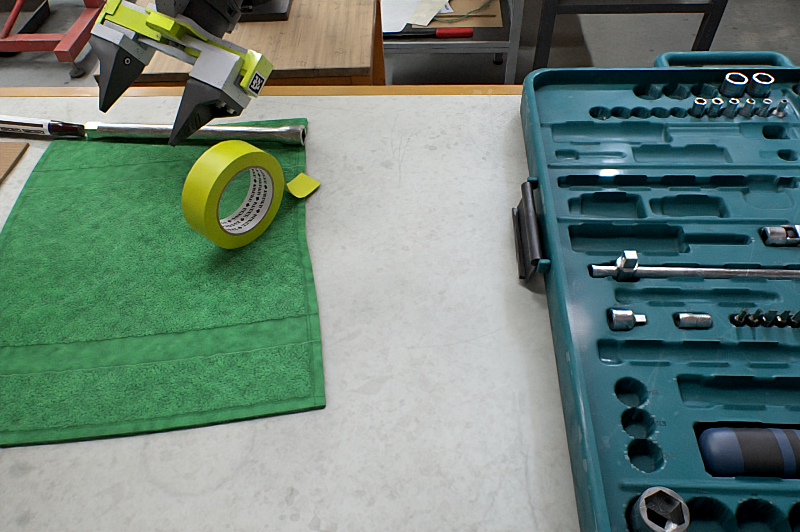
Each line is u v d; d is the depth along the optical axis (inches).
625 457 15.78
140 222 23.53
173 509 16.45
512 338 19.68
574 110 25.60
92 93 29.72
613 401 16.83
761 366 17.37
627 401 17.37
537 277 21.29
